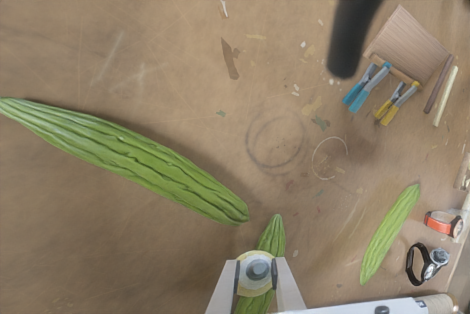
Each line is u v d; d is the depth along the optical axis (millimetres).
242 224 442
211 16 356
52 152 303
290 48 430
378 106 575
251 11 384
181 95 354
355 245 624
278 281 220
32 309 328
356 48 63
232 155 409
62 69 295
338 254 595
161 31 329
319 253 560
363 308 151
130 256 359
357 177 580
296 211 501
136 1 313
